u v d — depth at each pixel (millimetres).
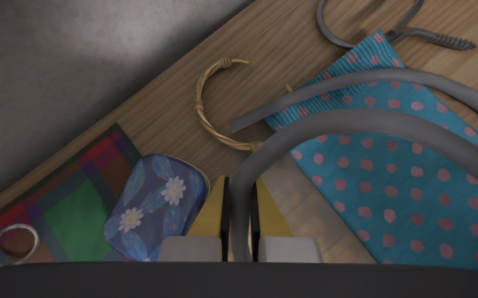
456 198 156
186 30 204
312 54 190
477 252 149
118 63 185
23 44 140
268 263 53
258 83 189
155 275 51
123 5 157
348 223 158
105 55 174
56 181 183
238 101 187
